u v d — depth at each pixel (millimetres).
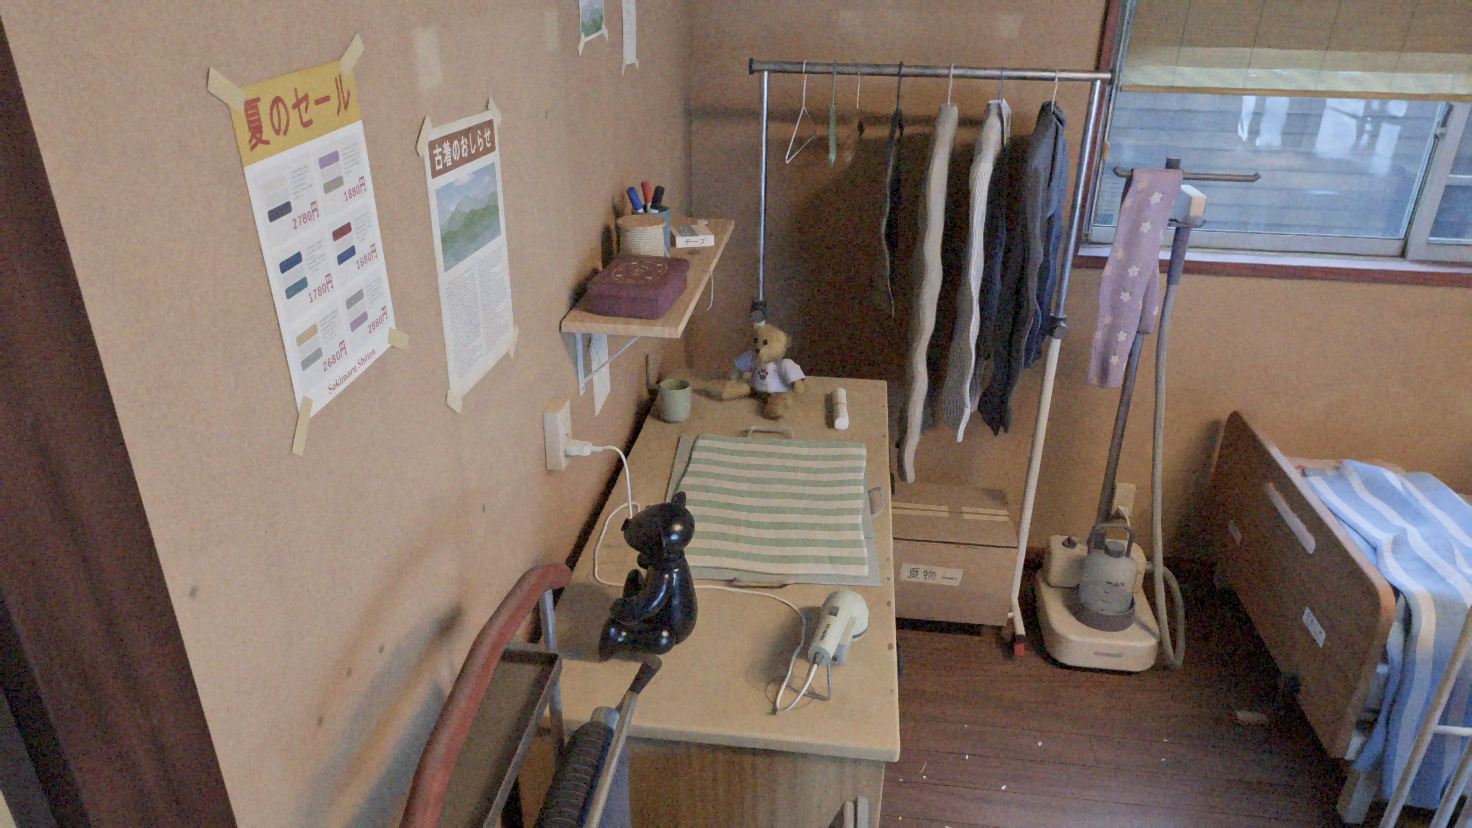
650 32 1973
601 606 1442
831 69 2140
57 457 529
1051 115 2087
